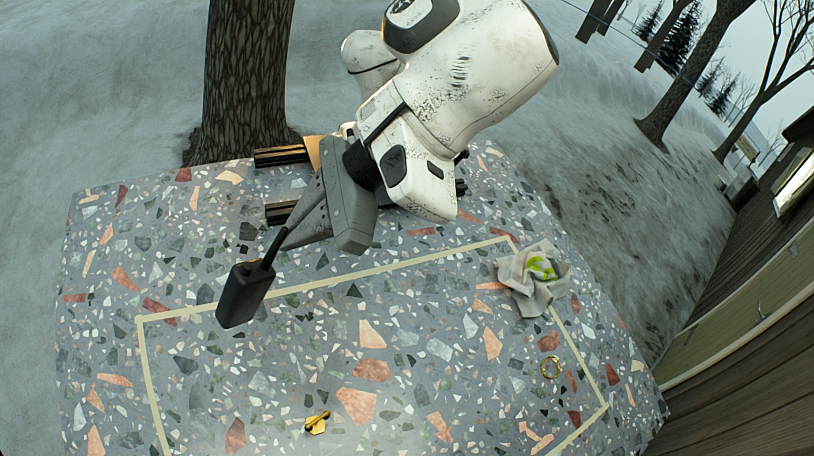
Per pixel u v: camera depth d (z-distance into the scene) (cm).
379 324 73.4
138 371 47.2
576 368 80.1
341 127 94.2
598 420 70.9
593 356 84.0
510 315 85.2
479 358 75.0
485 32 22.5
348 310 73.2
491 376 72.8
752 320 99.8
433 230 95.6
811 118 221.7
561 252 106.9
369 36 65.6
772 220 193.4
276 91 151.3
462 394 68.2
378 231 89.5
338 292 75.2
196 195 77.9
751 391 58.5
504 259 95.0
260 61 128.9
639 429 71.0
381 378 65.7
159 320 55.9
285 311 68.3
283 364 61.1
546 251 97.3
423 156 26.3
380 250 86.0
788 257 104.8
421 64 25.9
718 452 48.8
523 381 73.9
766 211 247.7
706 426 66.7
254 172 88.8
